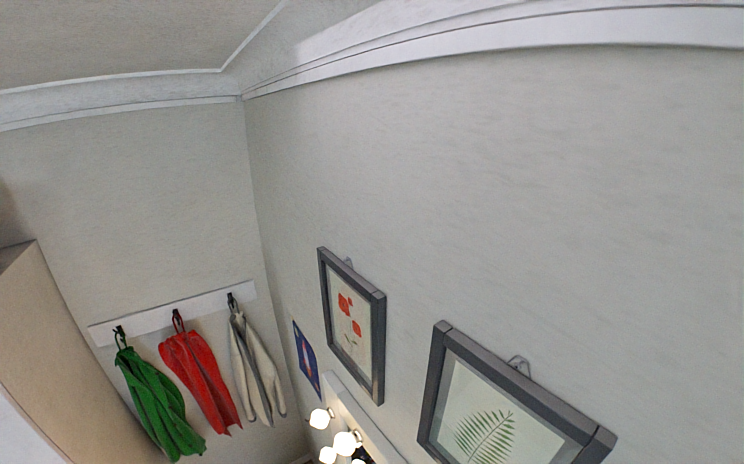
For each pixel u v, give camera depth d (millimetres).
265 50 571
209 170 1003
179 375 1079
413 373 453
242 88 920
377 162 402
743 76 100
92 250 816
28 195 639
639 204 167
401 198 378
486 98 245
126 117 773
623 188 173
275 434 1649
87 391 743
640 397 181
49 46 323
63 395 599
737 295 123
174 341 1017
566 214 213
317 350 890
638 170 163
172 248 1000
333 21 364
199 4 323
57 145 661
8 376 408
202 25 411
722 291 130
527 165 231
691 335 148
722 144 118
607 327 199
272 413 1577
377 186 416
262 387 1259
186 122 899
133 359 905
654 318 169
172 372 1128
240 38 524
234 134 1017
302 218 704
